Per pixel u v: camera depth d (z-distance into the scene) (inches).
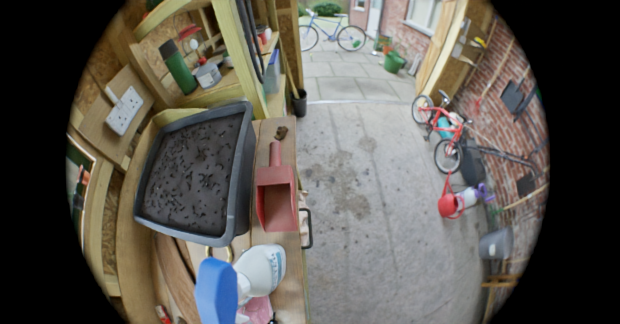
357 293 30.54
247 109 12.14
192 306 6.64
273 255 7.62
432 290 25.07
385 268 33.45
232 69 19.35
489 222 28.55
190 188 9.75
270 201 12.65
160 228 7.05
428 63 52.47
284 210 12.24
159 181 10.12
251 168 13.73
